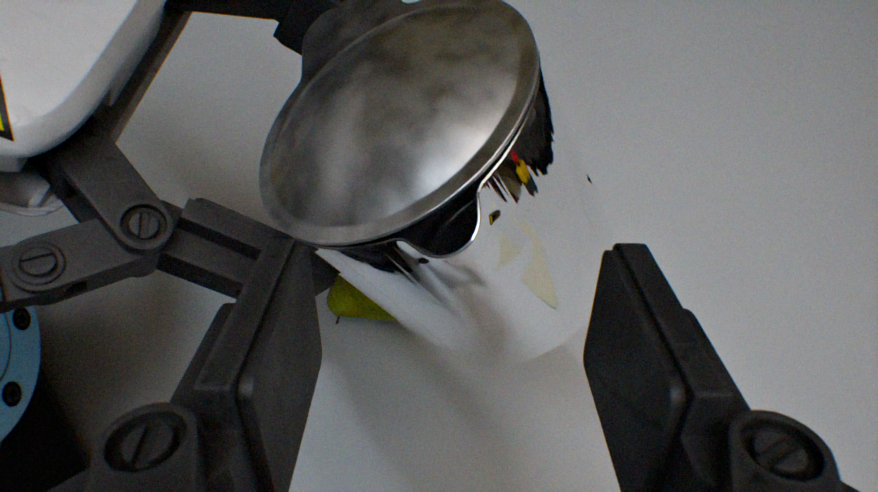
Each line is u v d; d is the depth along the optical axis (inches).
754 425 2.85
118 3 4.76
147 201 4.97
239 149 18.20
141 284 16.35
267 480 3.30
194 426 2.75
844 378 13.35
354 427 13.97
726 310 14.35
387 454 13.61
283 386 3.53
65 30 4.48
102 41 4.60
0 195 5.44
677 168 16.32
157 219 4.99
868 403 13.05
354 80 5.11
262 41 20.29
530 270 5.22
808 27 18.17
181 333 15.54
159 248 5.00
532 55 4.60
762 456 2.69
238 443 2.95
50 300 4.94
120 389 14.99
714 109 17.10
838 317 13.99
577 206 5.40
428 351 14.64
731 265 14.87
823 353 13.65
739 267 14.82
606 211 15.93
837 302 14.16
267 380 3.19
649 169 16.40
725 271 14.81
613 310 3.90
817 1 18.63
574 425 13.49
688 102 17.31
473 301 5.26
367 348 14.84
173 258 5.20
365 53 5.34
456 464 13.36
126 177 4.94
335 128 4.92
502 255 4.81
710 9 18.91
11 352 8.65
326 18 6.64
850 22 18.10
